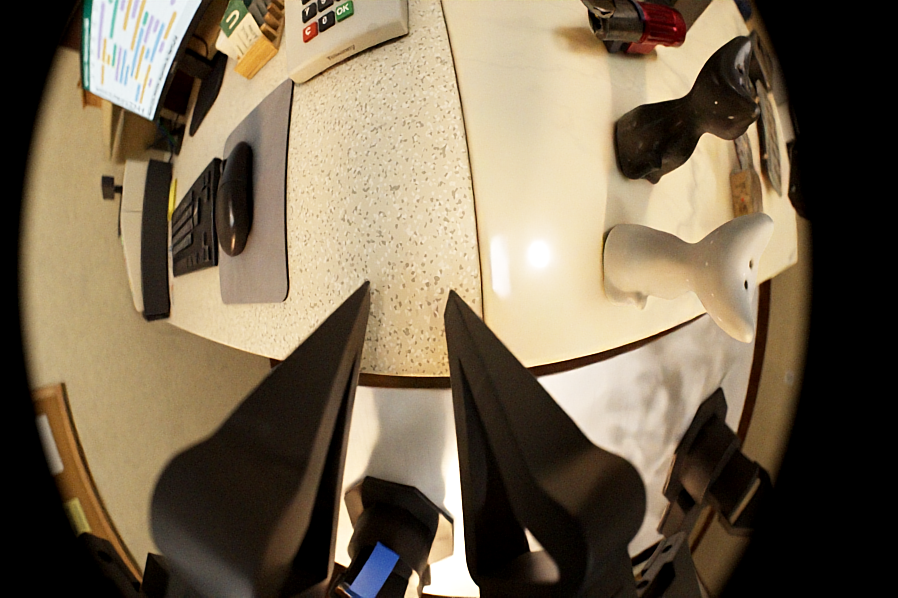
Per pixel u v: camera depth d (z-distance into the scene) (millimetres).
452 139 143
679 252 50
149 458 273
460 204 143
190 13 119
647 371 171
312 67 161
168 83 191
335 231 171
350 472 302
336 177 170
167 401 452
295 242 185
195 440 542
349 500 297
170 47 136
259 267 197
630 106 98
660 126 60
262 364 1081
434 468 261
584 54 108
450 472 254
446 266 147
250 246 202
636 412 174
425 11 145
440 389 257
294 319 188
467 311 68
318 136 176
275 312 196
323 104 174
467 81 138
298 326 186
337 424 52
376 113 159
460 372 64
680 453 121
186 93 342
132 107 147
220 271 229
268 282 193
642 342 182
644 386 172
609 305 114
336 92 170
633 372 180
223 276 226
